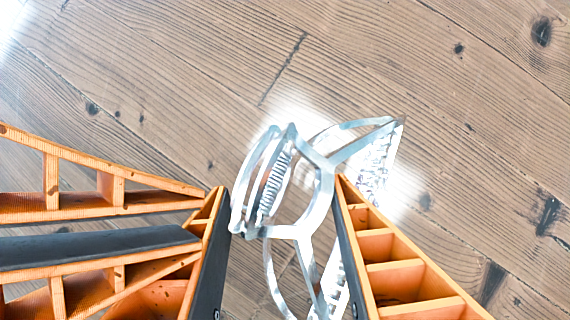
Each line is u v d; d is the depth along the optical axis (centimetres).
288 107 24.5
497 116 22.8
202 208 10.4
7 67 27.9
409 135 23.4
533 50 22.7
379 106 23.8
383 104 23.8
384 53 24.0
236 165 24.7
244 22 25.3
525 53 22.7
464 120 23.1
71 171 26.3
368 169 13.9
